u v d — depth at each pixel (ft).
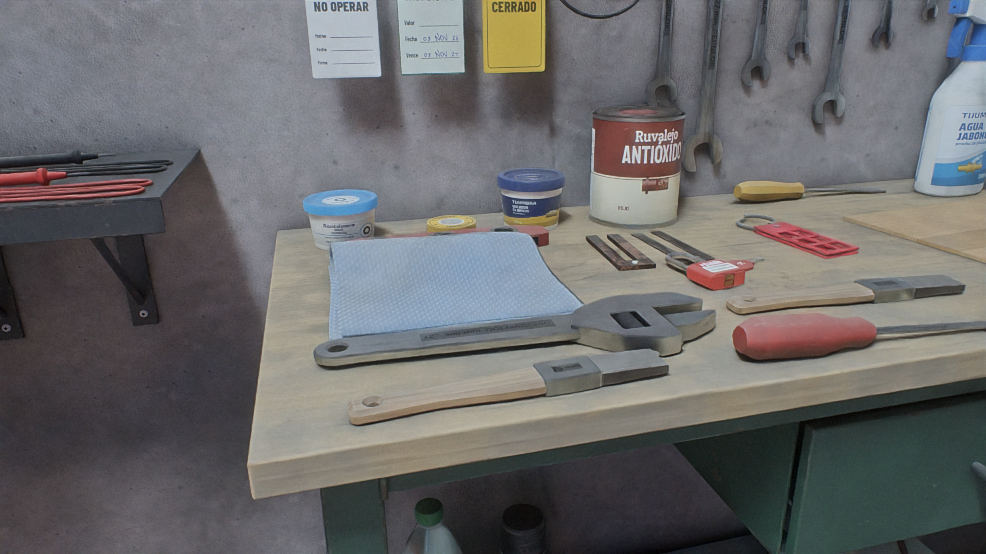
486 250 2.091
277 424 1.363
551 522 3.532
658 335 1.595
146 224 1.817
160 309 2.672
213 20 2.395
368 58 2.406
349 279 1.985
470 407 1.413
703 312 1.722
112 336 2.659
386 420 1.371
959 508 1.980
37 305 2.553
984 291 1.977
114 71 2.369
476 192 2.846
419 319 1.776
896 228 2.528
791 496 1.924
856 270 2.156
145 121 2.444
